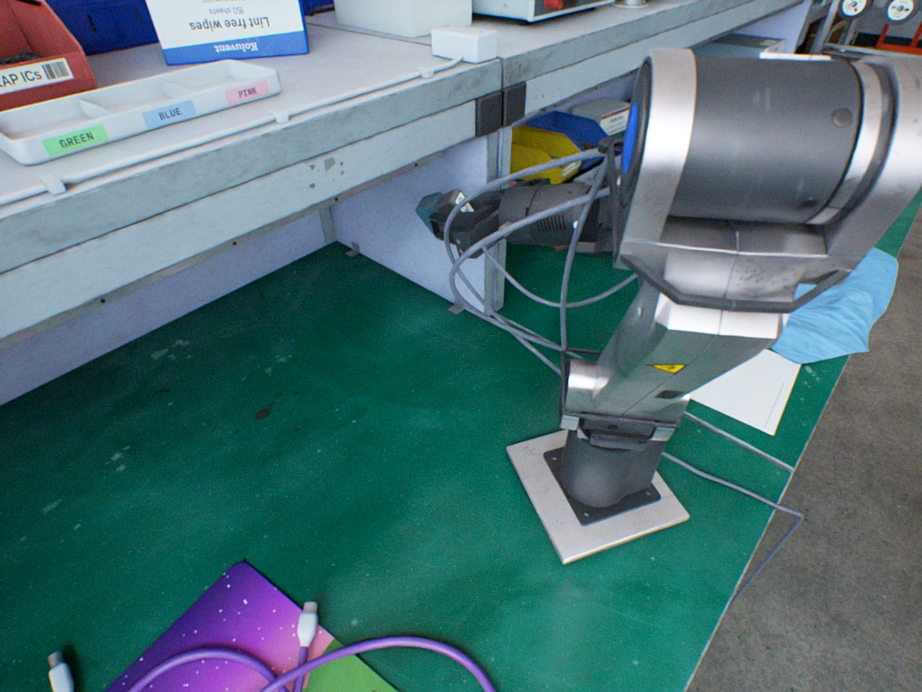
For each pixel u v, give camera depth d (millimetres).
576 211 447
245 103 434
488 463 559
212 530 505
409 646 423
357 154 449
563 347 437
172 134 380
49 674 403
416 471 553
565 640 424
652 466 491
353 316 759
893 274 830
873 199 172
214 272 779
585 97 1341
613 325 731
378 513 516
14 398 647
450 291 767
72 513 522
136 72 527
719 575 461
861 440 1541
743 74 172
